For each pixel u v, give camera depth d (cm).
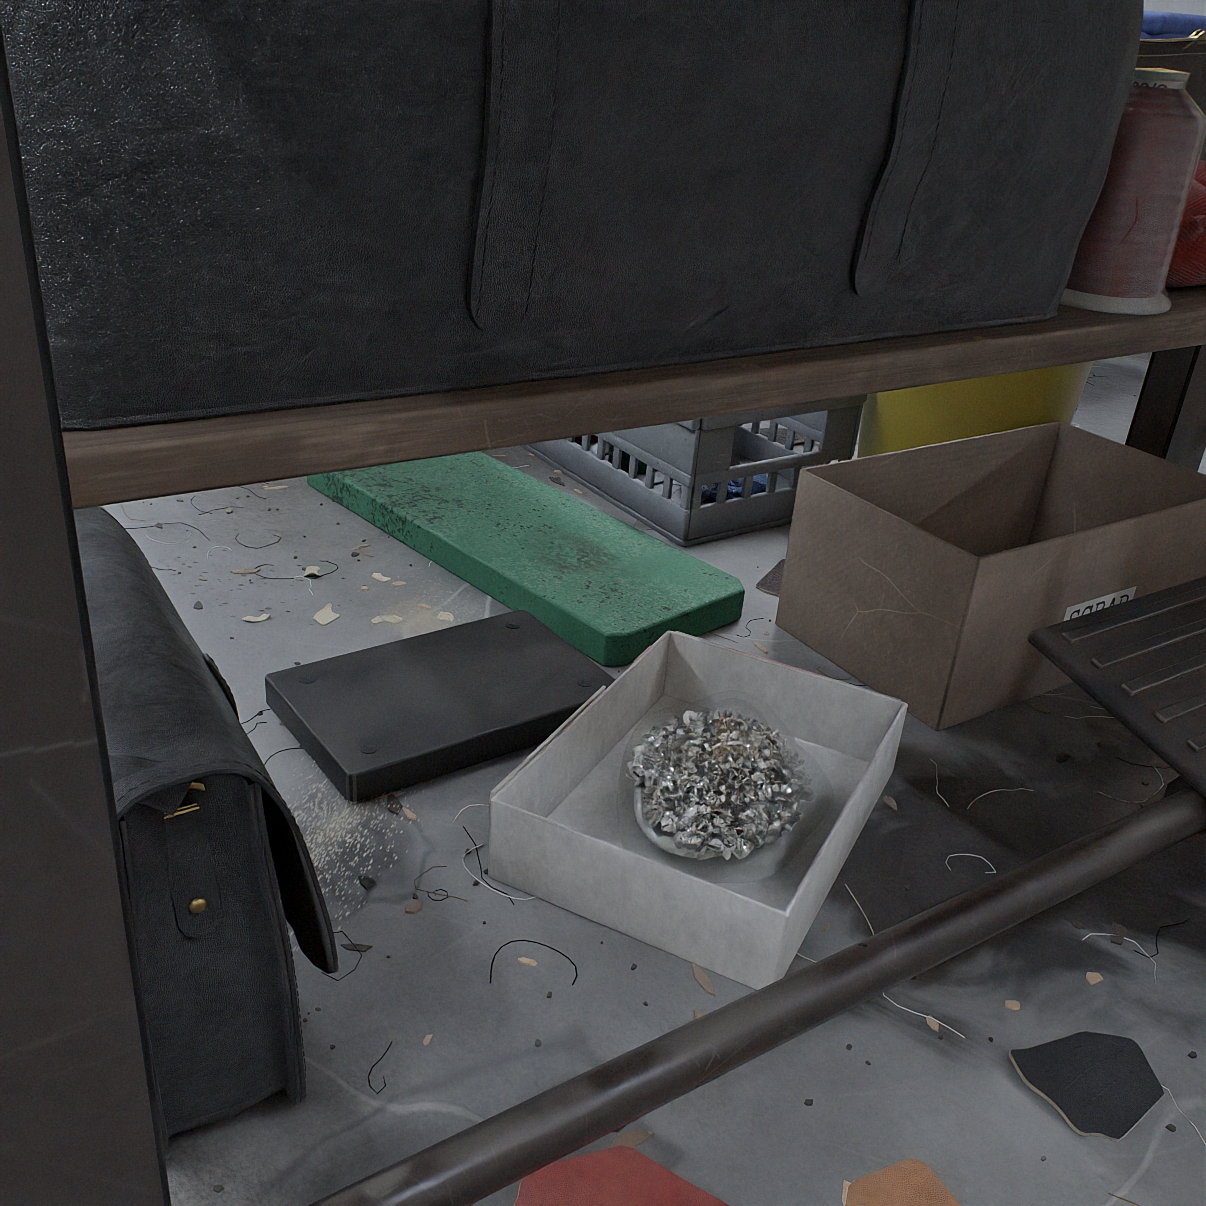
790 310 48.4
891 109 45.5
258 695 78.2
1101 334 58.6
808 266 47.5
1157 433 101.9
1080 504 101.8
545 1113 40.8
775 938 56.3
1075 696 86.2
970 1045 56.1
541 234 39.2
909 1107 52.7
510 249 38.9
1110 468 98.7
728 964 58.3
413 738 71.3
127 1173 14.4
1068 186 53.4
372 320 38.1
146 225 32.8
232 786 41.3
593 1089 41.8
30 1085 13.1
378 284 37.4
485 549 94.4
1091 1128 52.2
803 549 88.1
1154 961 62.0
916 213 49.3
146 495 35.6
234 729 43.4
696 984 58.2
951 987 59.4
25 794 11.6
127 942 13.0
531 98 36.2
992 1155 50.8
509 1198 47.3
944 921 50.9
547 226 39.6
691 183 41.9
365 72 33.5
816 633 88.7
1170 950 63.0
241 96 32.1
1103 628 68.5
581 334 43.2
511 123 36.3
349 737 70.9
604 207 40.4
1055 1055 55.8
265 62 32.1
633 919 60.2
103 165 31.4
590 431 43.8
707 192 42.6
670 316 44.9
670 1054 43.4
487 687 77.1
